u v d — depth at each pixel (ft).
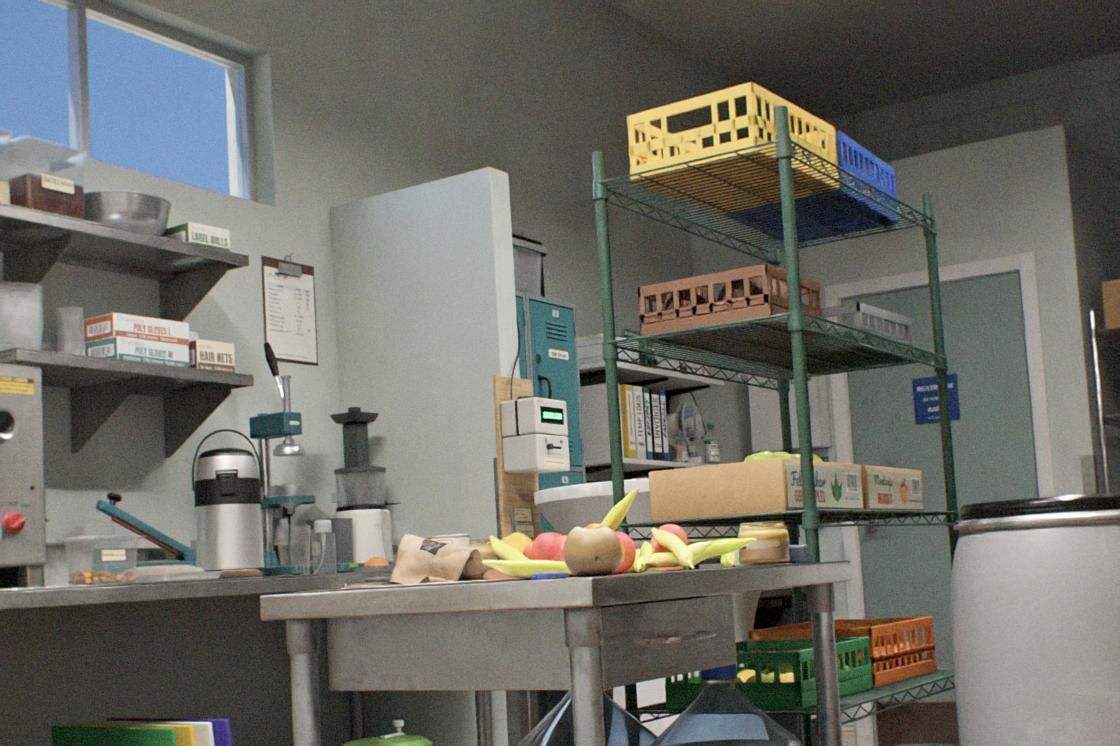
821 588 8.258
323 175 14.981
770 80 24.362
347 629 6.936
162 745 10.365
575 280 19.111
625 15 21.017
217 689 13.083
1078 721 9.017
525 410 13.399
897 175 20.319
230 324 13.644
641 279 20.679
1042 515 9.279
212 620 13.108
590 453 18.110
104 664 12.041
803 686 8.894
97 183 12.444
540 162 18.638
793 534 11.847
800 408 8.769
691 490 9.328
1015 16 22.034
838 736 8.215
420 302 14.301
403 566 7.510
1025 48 23.483
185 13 13.517
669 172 9.526
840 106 25.987
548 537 7.500
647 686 12.605
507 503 13.539
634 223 20.656
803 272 21.078
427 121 16.621
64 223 10.914
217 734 10.805
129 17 13.263
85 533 11.999
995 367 19.444
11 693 11.259
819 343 10.183
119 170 12.665
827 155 10.080
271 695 13.654
